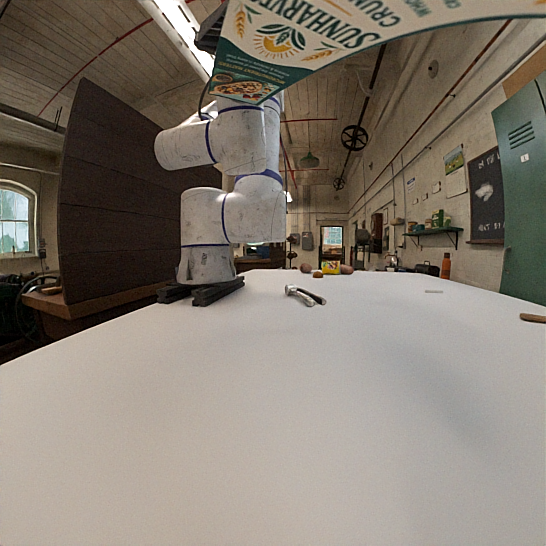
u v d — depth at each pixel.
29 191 2.632
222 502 0.074
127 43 1.156
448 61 0.860
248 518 0.066
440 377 0.173
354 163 5.571
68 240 0.388
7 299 1.186
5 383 0.098
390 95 2.212
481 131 0.868
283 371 0.215
